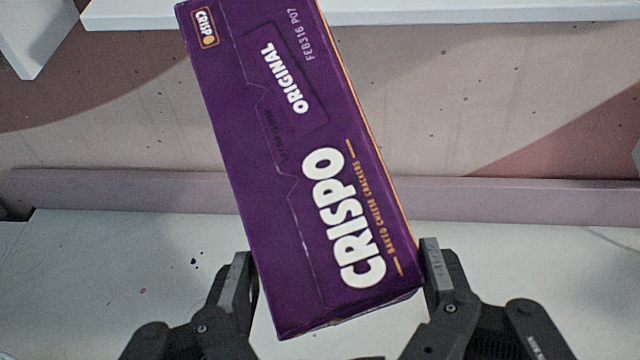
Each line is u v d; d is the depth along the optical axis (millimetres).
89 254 615
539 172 549
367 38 436
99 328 549
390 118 508
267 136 205
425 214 591
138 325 547
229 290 179
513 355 154
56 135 583
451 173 565
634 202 535
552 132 501
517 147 522
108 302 569
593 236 568
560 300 523
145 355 151
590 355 484
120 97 524
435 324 150
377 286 184
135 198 627
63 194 637
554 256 556
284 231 194
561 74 445
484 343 156
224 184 585
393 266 186
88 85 515
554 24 408
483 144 524
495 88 465
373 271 186
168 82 500
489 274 549
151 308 559
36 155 618
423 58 447
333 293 185
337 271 187
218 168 601
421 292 543
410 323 521
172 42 461
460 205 571
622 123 482
